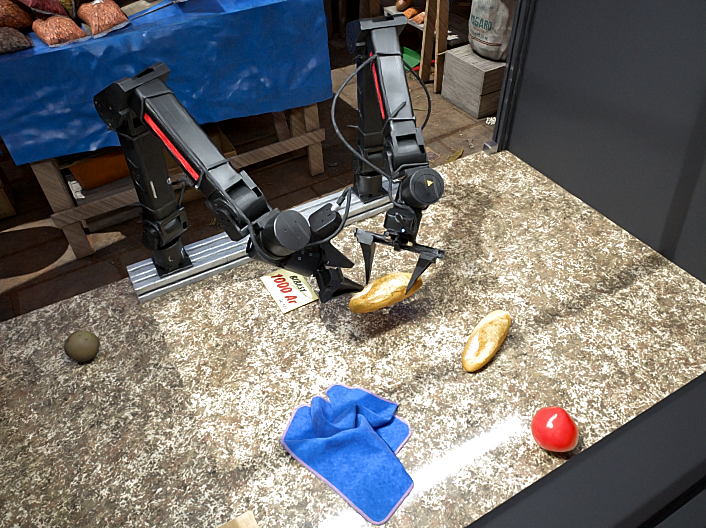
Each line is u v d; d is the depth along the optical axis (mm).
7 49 1811
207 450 877
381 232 1261
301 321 1071
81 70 1876
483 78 2960
